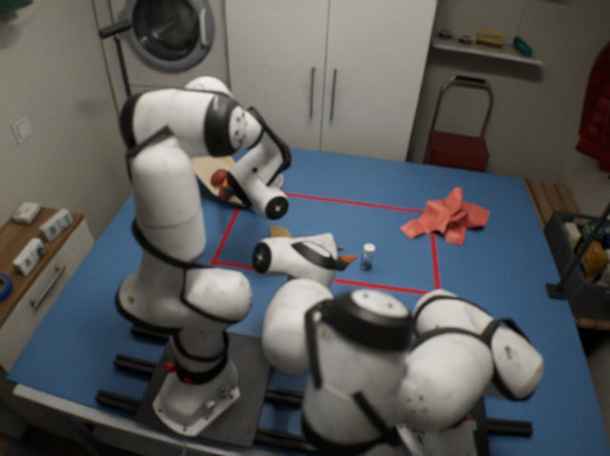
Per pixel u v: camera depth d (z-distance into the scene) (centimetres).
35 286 124.0
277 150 100.0
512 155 251.4
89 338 110.0
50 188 164.4
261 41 165.4
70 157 174.6
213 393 90.1
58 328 111.6
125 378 101.7
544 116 229.5
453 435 81.0
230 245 139.5
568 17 189.4
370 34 155.6
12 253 128.8
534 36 200.7
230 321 74.3
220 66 185.8
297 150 185.5
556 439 90.9
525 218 154.8
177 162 60.0
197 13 165.7
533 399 99.4
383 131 183.5
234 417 92.3
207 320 73.1
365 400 44.3
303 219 150.5
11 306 113.3
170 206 60.8
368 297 47.0
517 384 62.2
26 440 157.9
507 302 123.8
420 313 72.5
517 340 65.3
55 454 156.0
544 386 102.1
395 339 44.0
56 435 159.2
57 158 165.9
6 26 110.4
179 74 191.9
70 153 174.2
